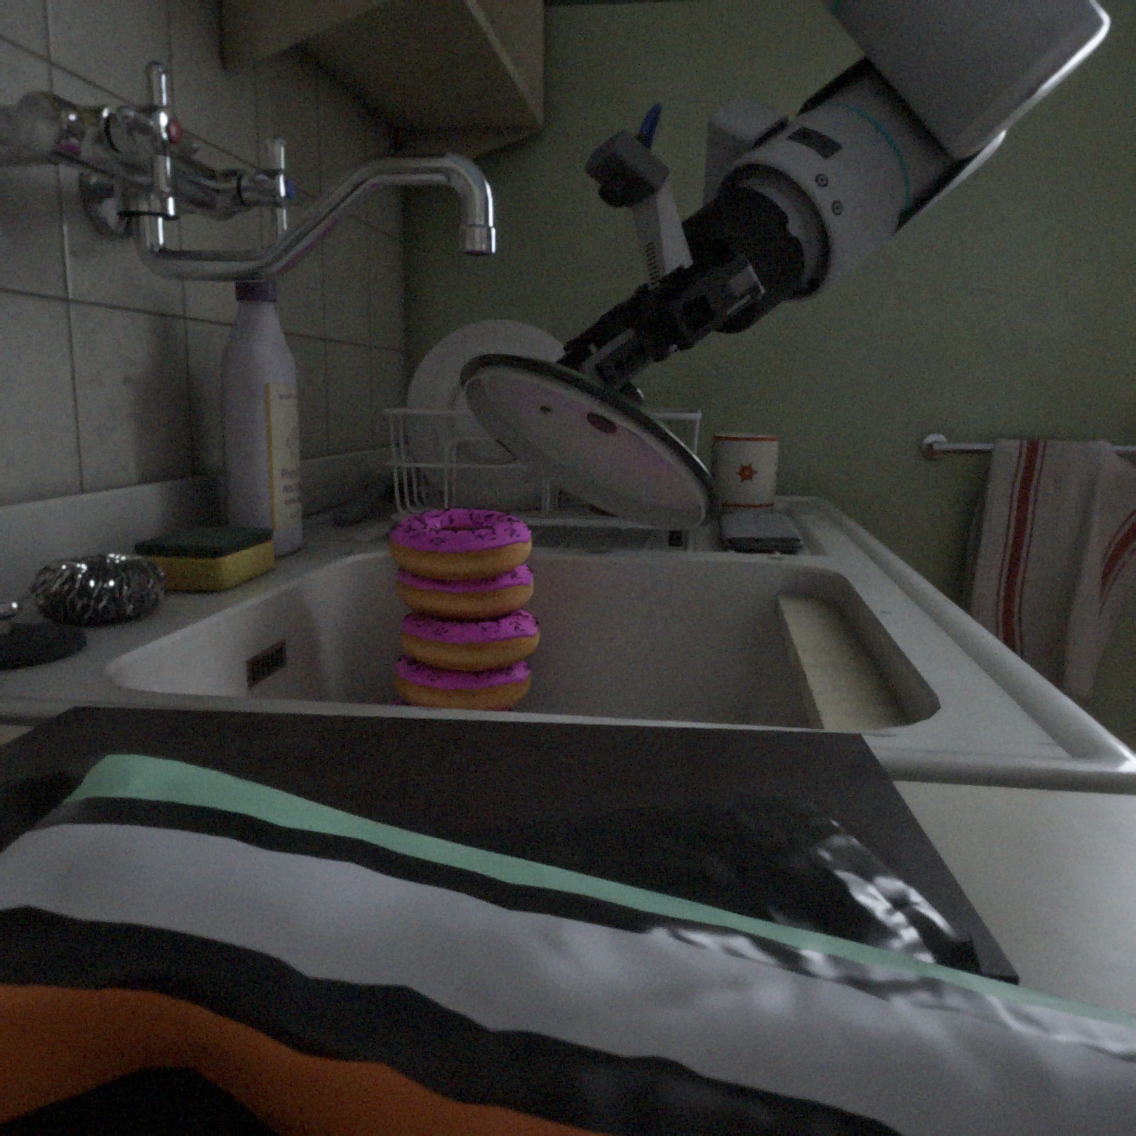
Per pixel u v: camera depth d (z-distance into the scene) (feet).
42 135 1.680
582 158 4.286
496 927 0.302
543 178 4.323
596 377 1.665
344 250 3.735
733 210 1.832
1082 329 4.125
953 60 1.728
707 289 1.654
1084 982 0.716
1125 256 4.054
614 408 1.553
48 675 1.512
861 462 4.342
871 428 4.312
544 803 0.877
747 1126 0.280
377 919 0.290
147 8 2.397
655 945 0.315
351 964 0.275
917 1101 0.292
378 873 0.313
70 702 1.331
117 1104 0.284
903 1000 0.324
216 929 0.268
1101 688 4.366
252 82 2.950
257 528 2.422
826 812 0.865
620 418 1.553
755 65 4.125
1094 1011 0.356
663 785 0.921
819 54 4.084
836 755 1.004
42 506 2.018
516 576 2.333
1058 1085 0.307
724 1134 0.278
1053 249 4.088
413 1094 0.265
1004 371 4.196
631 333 1.693
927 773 1.144
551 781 0.928
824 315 4.258
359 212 3.879
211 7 2.698
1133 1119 0.304
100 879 0.277
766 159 1.860
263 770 0.946
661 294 1.729
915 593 2.192
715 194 2.019
